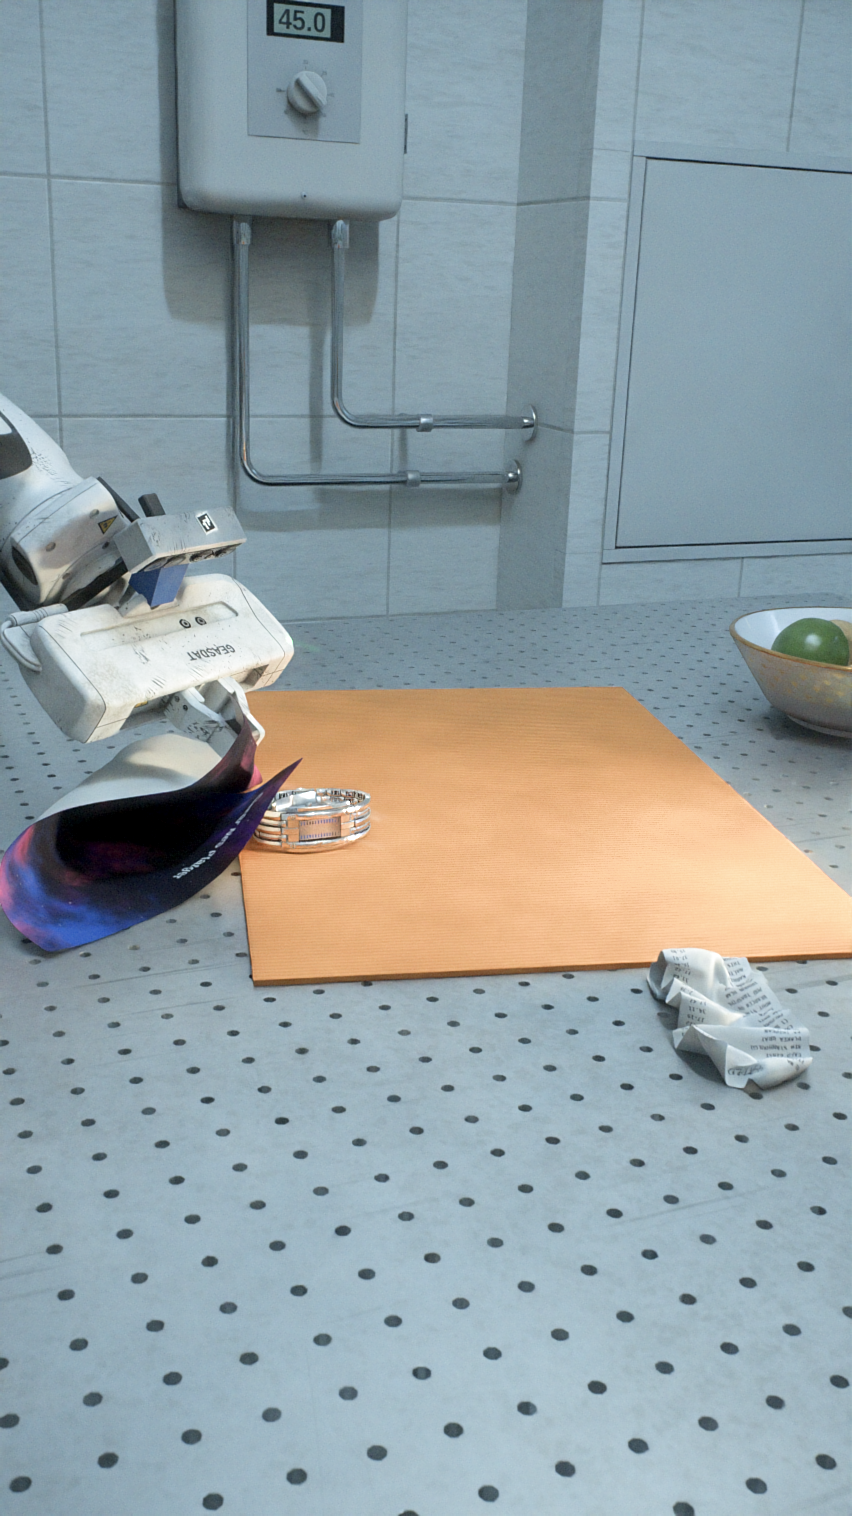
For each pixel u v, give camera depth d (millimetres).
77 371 1575
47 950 709
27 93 1470
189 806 915
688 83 1530
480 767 1004
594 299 1570
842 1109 605
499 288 1723
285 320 1641
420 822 898
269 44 1437
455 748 1044
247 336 1585
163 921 757
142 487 1641
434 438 1753
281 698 1152
